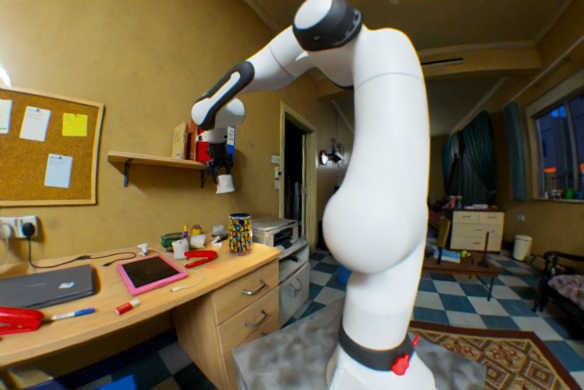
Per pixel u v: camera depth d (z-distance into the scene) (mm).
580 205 613
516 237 1443
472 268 1064
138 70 688
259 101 1577
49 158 400
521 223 1559
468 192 3436
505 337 545
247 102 1441
